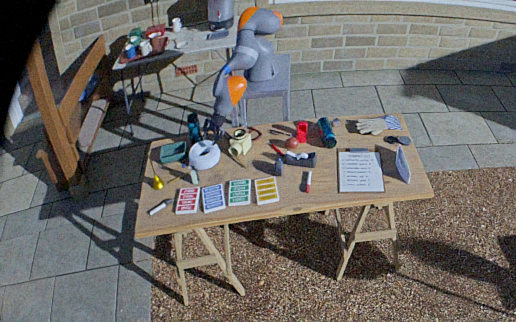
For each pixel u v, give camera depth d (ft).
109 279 6.649
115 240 7.178
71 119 6.856
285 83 7.667
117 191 7.855
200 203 5.648
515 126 13.136
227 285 7.590
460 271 9.341
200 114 10.047
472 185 11.022
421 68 13.804
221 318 7.166
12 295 5.268
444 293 8.928
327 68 12.386
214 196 5.736
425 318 8.466
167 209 5.400
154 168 5.735
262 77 7.488
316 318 7.787
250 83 7.431
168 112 9.776
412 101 12.549
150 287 6.949
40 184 7.024
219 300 7.366
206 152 6.214
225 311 7.282
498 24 13.262
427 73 13.748
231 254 8.018
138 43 7.517
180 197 5.534
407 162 7.284
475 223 10.272
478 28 13.160
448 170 11.123
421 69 13.864
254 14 5.501
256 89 7.361
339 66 12.508
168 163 5.880
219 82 5.373
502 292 9.311
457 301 8.897
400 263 9.072
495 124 12.913
